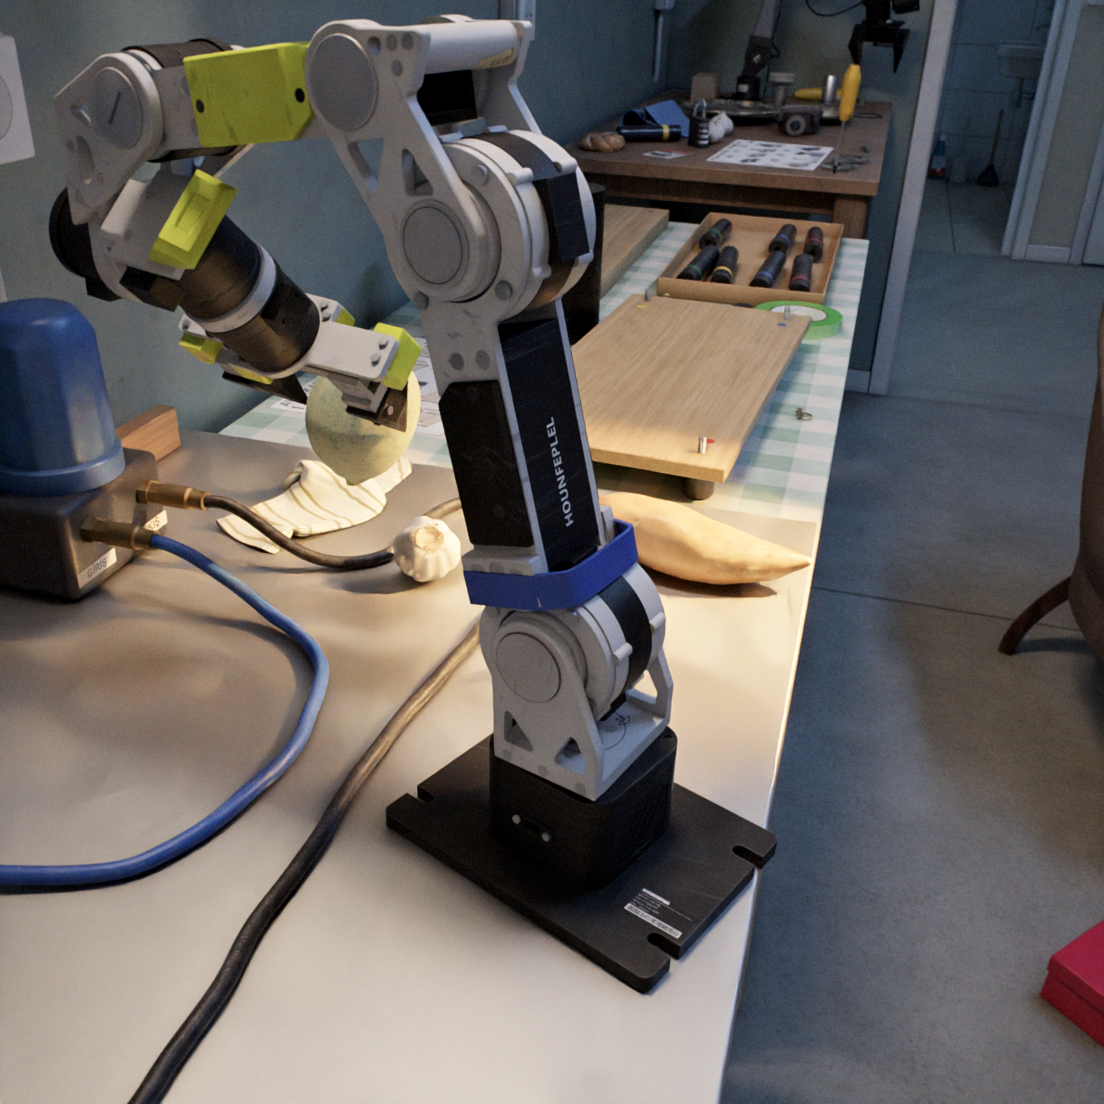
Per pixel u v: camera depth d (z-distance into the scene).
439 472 1.042
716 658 0.784
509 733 0.571
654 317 1.474
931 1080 1.409
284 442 1.192
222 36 1.131
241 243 0.606
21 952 0.543
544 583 0.516
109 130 0.553
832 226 2.080
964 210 6.157
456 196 0.456
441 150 0.457
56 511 0.790
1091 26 4.725
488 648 0.565
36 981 0.528
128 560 0.872
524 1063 0.498
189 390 1.174
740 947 0.559
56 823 0.621
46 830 0.616
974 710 2.099
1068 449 3.222
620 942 0.547
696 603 0.849
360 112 0.464
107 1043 0.500
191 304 0.609
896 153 3.250
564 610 0.526
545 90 2.201
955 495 2.927
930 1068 1.424
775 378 1.281
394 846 0.613
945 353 3.958
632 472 1.151
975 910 1.661
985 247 5.399
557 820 0.566
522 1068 0.495
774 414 1.305
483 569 0.533
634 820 0.580
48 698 0.721
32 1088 0.480
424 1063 0.496
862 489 2.942
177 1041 0.491
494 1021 0.516
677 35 3.269
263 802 0.641
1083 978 1.459
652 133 2.396
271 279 0.627
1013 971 1.563
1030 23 6.537
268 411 1.268
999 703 2.121
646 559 0.869
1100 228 5.062
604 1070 0.496
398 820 0.618
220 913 0.568
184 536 0.918
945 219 5.937
